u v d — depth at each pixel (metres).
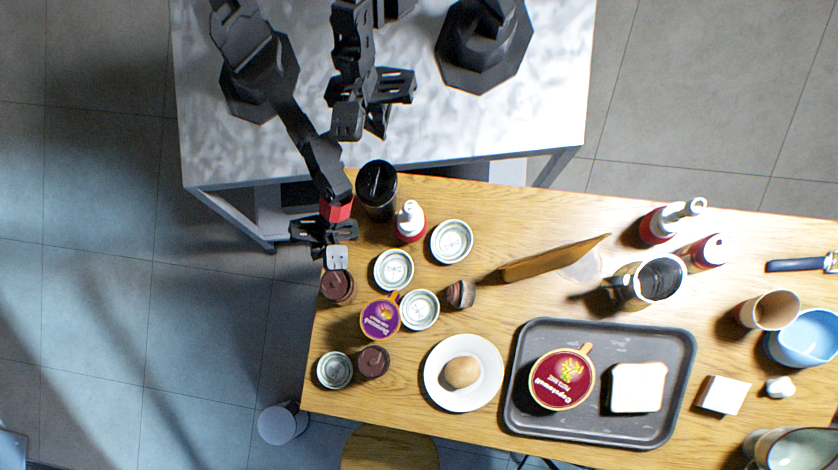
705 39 1.670
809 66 1.628
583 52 1.080
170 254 2.253
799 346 1.029
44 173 2.297
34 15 2.143
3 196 2.368
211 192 1.443
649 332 1.086
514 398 1.184
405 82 0.748
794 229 0.996
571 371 1.097
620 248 1.070
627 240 1.063
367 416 1.277
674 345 1.086
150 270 2.291
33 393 2.585
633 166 1.796
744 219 1.010
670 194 1.790
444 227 1.125
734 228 1.017
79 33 2.119
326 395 1.288
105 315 2.393
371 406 1.269
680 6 1.665
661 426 1.128
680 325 1.078
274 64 0.874
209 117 1.282
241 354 2.288
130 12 2.054
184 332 2.324
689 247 0.988
